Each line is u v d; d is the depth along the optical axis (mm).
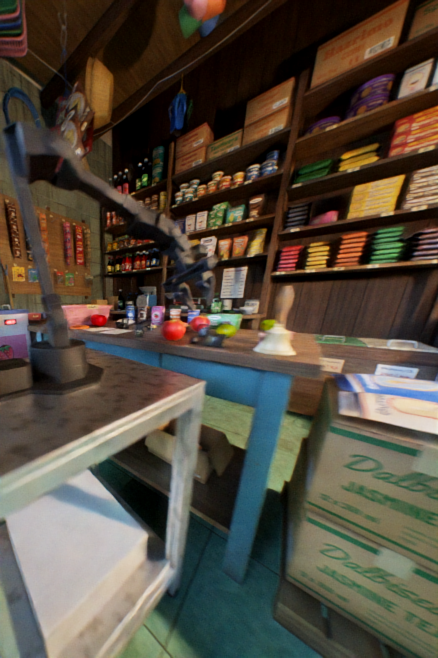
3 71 1739
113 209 467
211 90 1928
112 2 1384
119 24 1416
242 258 1830
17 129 325
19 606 532
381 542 473
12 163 347
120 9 1358
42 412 336
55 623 436
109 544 578
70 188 427
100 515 657
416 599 455
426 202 1205
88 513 663
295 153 1644
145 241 2411
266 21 1622
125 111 2068
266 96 1542
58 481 261
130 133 2511
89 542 583
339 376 720
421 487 417
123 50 1647
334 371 1455
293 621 569
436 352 1162
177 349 618
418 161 1246
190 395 441
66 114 1014
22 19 1174
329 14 1430
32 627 497
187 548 785
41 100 1982
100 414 329
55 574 515
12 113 1837
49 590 486
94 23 1487
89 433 281
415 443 411
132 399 379
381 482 453
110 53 1666
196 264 526
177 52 1663
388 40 1177
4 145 1835
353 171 1339
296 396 1625
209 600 647
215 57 1862
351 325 1665
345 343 1384
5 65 1742
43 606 460
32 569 525
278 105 1511
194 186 2062
